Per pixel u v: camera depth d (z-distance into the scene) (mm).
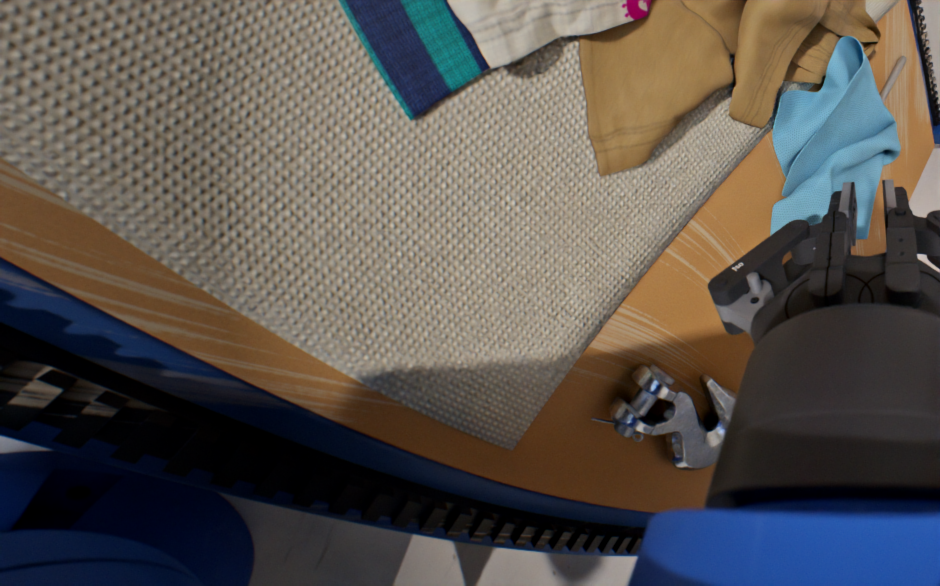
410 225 74
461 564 177
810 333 78
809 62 265
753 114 226
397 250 69
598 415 141
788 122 268
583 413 134
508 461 94
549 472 110
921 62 516
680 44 172
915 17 472
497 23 90
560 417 122
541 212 122
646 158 165
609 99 146
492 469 86
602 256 149
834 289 115
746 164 237
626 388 158
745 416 64
